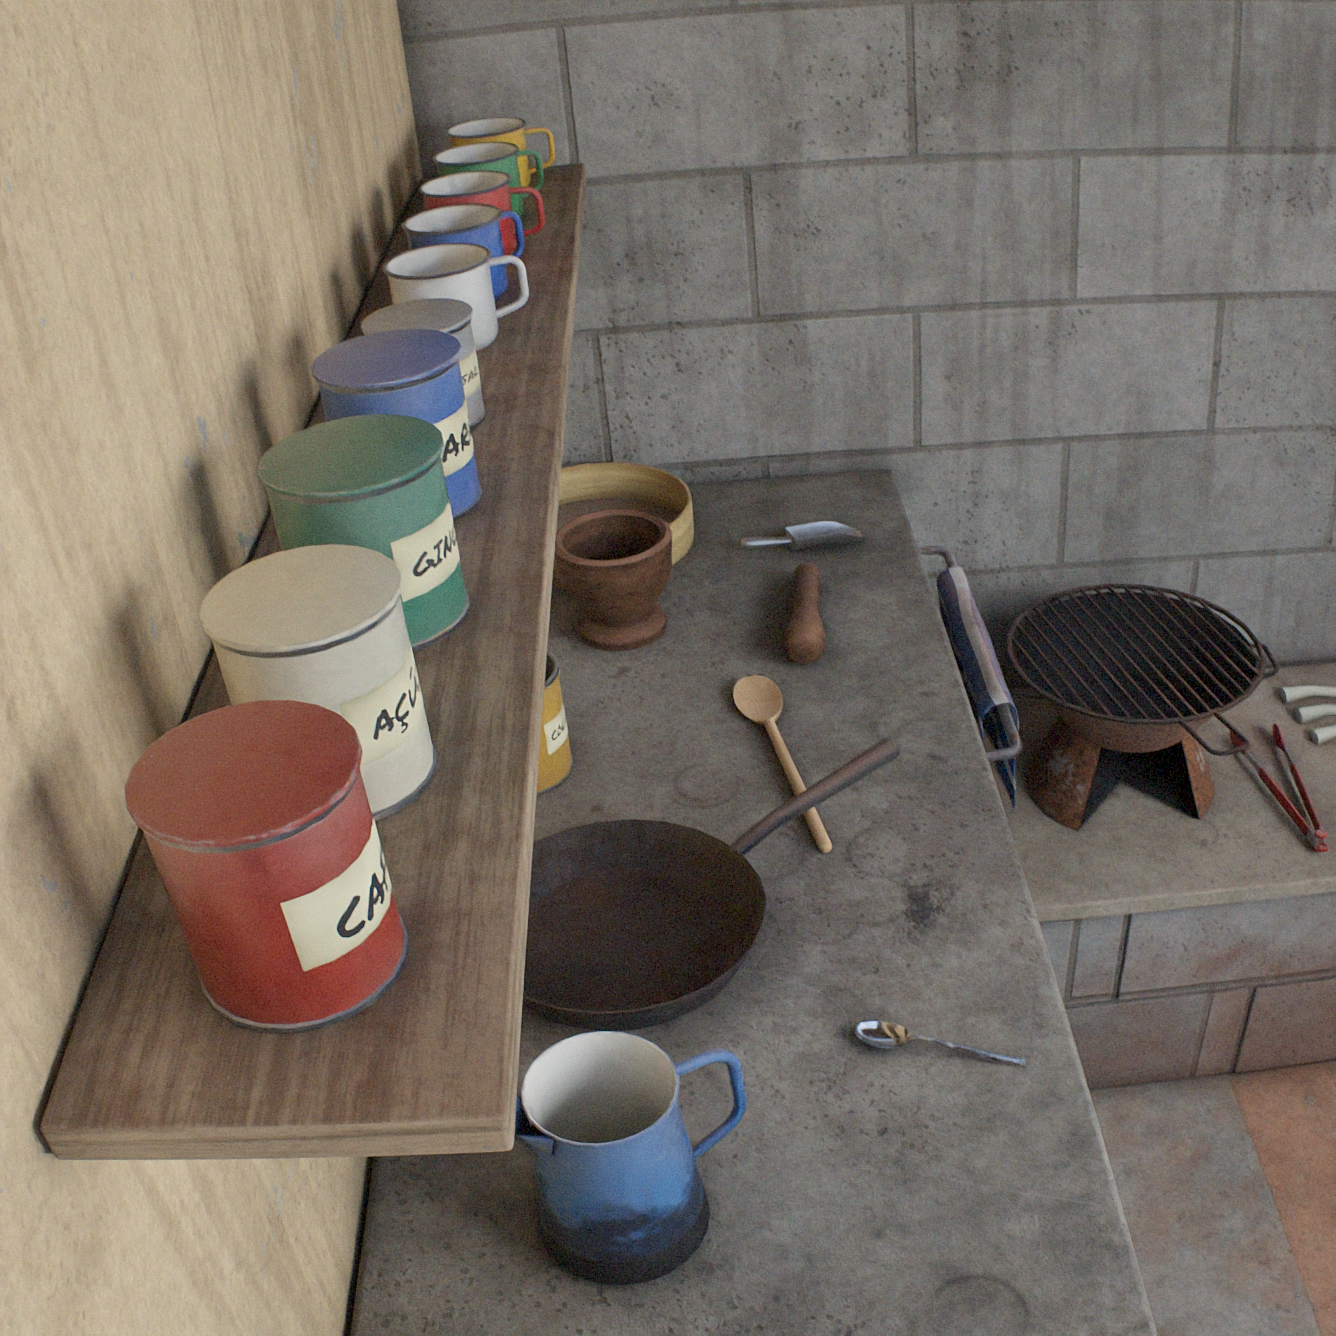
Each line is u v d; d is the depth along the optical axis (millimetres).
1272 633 2266
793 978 1295
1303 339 1983
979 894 1362
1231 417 2052
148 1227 711
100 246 761
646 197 1864
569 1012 1220
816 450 2076
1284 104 1790
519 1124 992
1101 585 2097
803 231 1894
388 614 716
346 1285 1058
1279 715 2190
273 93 1130
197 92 935
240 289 1024
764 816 1480
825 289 1940
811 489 2042
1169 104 1794
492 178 1494
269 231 1107
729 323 1966
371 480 825
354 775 604
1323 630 2264
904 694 1631
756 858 1430
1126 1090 2147
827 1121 1161
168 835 578
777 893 1387
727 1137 1156
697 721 1620
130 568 787
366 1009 647
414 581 865
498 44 1745
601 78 1773
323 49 1311
